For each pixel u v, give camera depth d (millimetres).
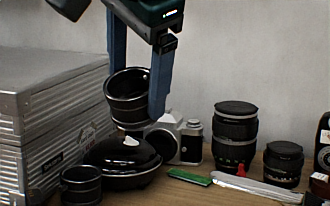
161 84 449
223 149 742
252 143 744
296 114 828
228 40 835
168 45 414
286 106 830
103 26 916
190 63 873
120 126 503
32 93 593
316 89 803
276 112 840
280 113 838
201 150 791
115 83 516
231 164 749
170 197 681
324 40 776
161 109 485
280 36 801
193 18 847
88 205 630
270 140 858
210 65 860
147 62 903
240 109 735
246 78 842
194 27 851
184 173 746
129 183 684
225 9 822
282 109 834
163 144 771
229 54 841
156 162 703
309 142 833
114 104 482
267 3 793
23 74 662
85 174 673
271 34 805
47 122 634
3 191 616
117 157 678
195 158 786
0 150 595
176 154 780
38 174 627
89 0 357
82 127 733
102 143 715
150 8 381
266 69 825
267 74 827
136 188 706
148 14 384
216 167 778
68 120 691
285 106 831
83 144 739
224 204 664
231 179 501
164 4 386
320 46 781
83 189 621
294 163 697
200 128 774
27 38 988
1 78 637
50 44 971
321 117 746
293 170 702
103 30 918
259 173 767
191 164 790
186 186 717
